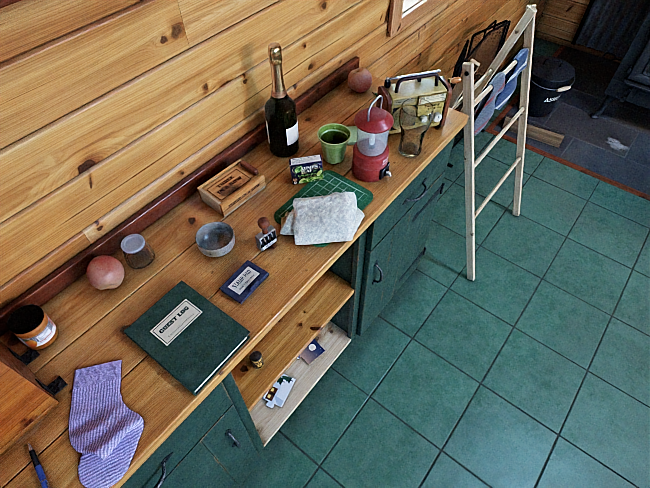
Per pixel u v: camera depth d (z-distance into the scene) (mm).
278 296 1019
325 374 1793
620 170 2509
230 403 1053
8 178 828
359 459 1600
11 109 774
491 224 2275
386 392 1748
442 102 1314
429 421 1680
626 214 2314
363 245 1323
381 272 1461
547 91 2642
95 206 1011
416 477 1564
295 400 1625
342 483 1553
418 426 1669
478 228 2259
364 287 1509
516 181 2166
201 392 885
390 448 1622
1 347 839
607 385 1763
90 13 799
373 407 1713
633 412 1698
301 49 1314
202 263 1077
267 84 1271
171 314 969
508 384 1766
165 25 928
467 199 1759
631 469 1577
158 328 948
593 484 1549
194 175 1192
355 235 1138
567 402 1722
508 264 2122
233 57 1119
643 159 2565
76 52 813
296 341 1373
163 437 846
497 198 2386
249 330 967
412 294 2021
